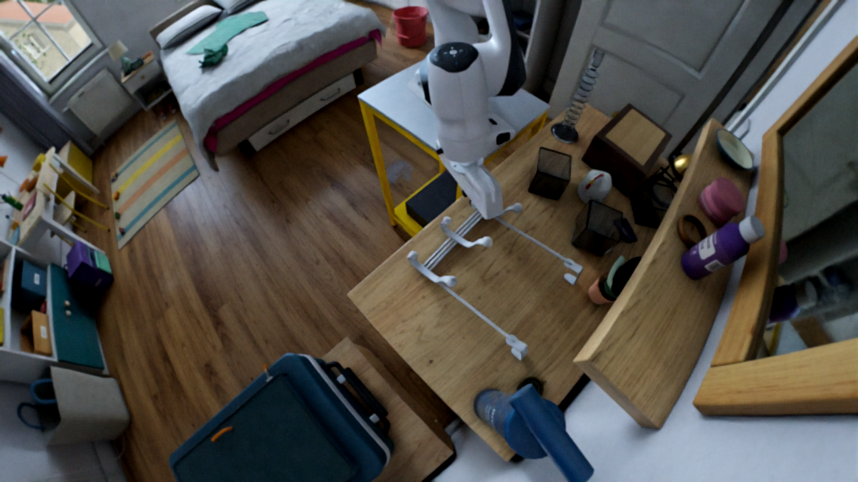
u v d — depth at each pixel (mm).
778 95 358
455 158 476
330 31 1612
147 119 2342
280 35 1623
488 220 632
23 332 823
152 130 2231
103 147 2263
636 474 203
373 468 551
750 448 113
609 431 306
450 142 451
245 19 1838
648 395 243
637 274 318
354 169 1800
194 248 1613
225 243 1617
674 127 1346
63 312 1079
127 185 1920
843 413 61
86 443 885
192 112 1356
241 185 1803
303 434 554
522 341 522
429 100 454
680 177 551
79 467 742
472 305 556
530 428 206
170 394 1226
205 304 1453
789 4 477
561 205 643
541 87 2059
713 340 247
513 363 506
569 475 183
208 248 1608
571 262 529
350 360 856
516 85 438
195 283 1510
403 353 523
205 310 1438
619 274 466
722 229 236
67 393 805
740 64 840
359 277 1498
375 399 771
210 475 497
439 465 717
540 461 385
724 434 146
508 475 424
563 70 1570
